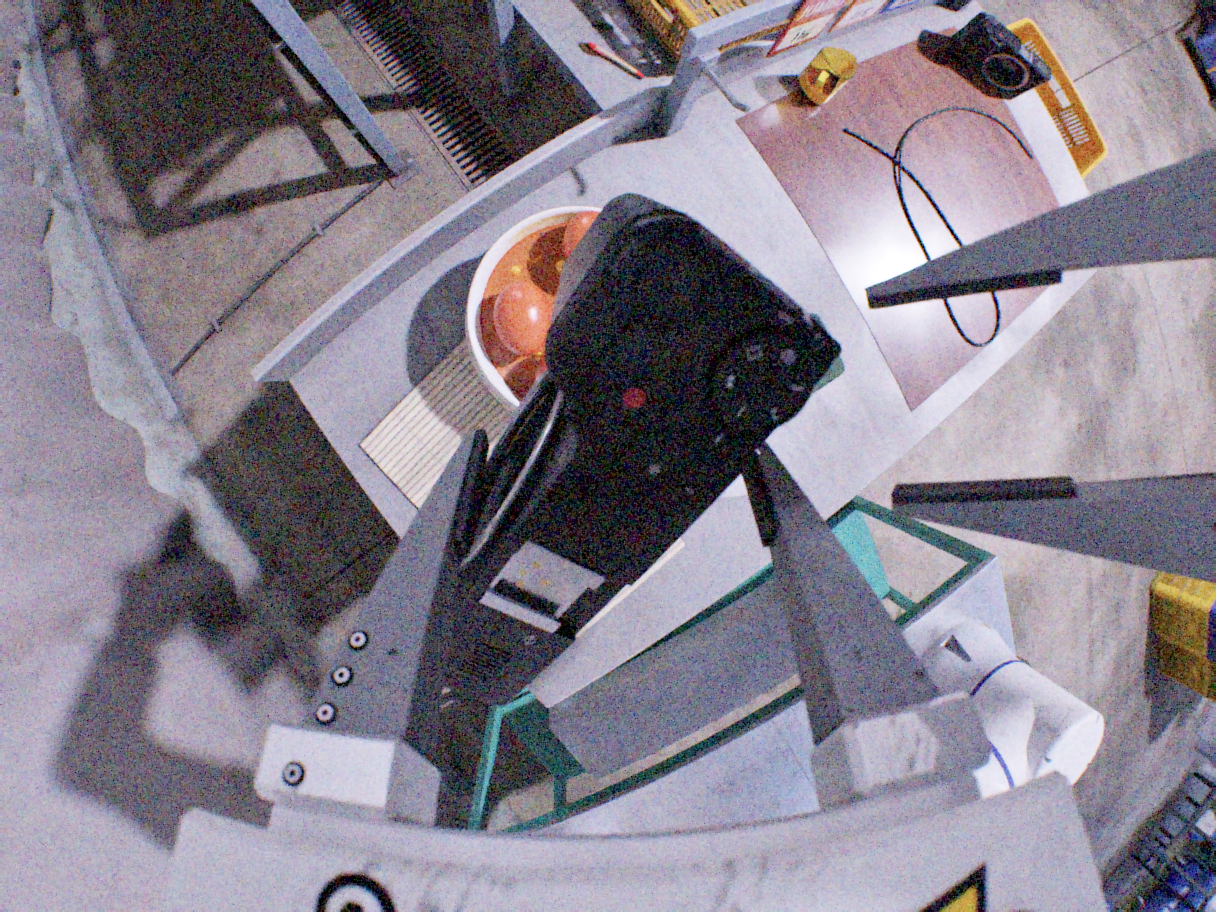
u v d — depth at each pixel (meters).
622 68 0.854
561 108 1.156
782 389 0.081
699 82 0.335
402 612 0.076
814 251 0.459
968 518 0.071
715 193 0.443
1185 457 1.572
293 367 0.413
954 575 0.727
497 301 0.359
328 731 0.058
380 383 0.442
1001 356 0.496
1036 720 0.479
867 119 0.441
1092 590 1.585
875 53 0.429
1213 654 1.286
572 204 0.434
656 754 1.460
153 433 1.033
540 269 0.389
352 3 1.036
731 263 0.070
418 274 0.431
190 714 0.656
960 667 0.641
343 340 0.433
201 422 1.185
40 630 0.453
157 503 0.867
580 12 0.825
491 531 0.104
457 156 1.155
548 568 0.098
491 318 0.391
